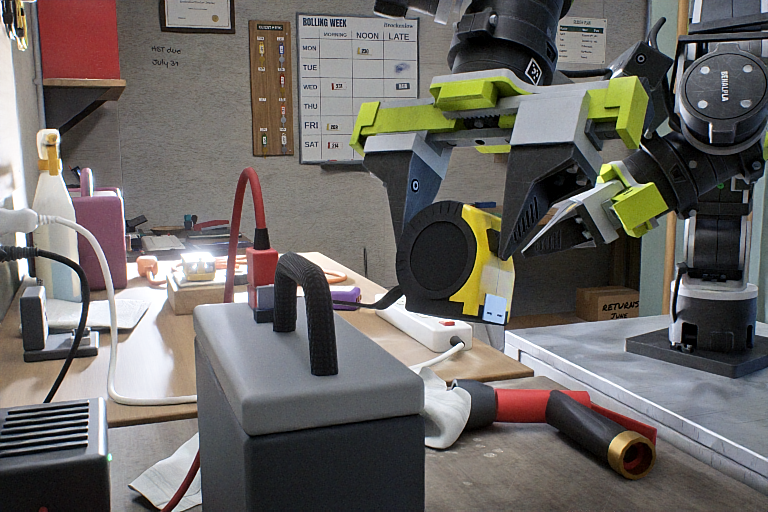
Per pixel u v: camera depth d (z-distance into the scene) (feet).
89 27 7.611
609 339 3.350
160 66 11.478
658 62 1.926
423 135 1.616
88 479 1.783
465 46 1.575
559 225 2.138
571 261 14.248
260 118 11.998
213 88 11.767
